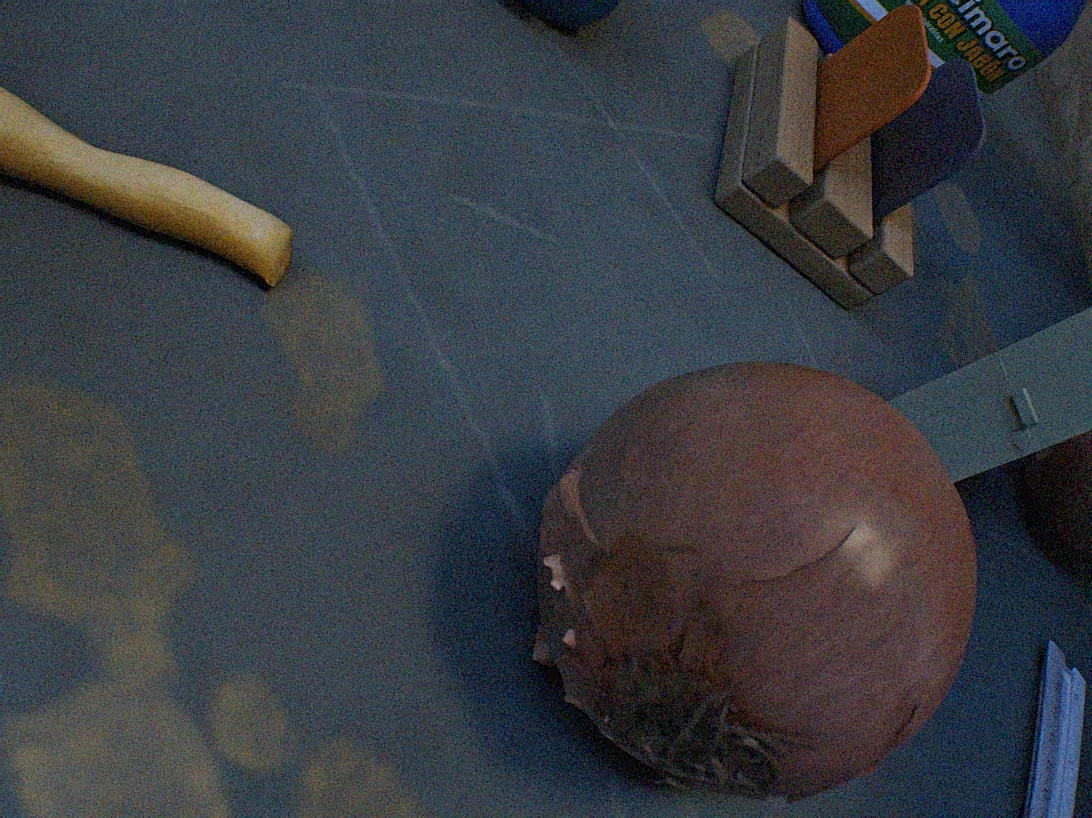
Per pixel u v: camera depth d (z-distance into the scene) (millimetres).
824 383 133
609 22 257
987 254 365
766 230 252
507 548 169
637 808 164
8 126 128
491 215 199
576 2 230
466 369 179
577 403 193
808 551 113
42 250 137
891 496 118
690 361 219
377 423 163
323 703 138
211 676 130
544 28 237
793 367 140
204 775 123
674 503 121
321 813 131
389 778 139
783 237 253
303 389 157
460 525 165
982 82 321
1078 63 546
